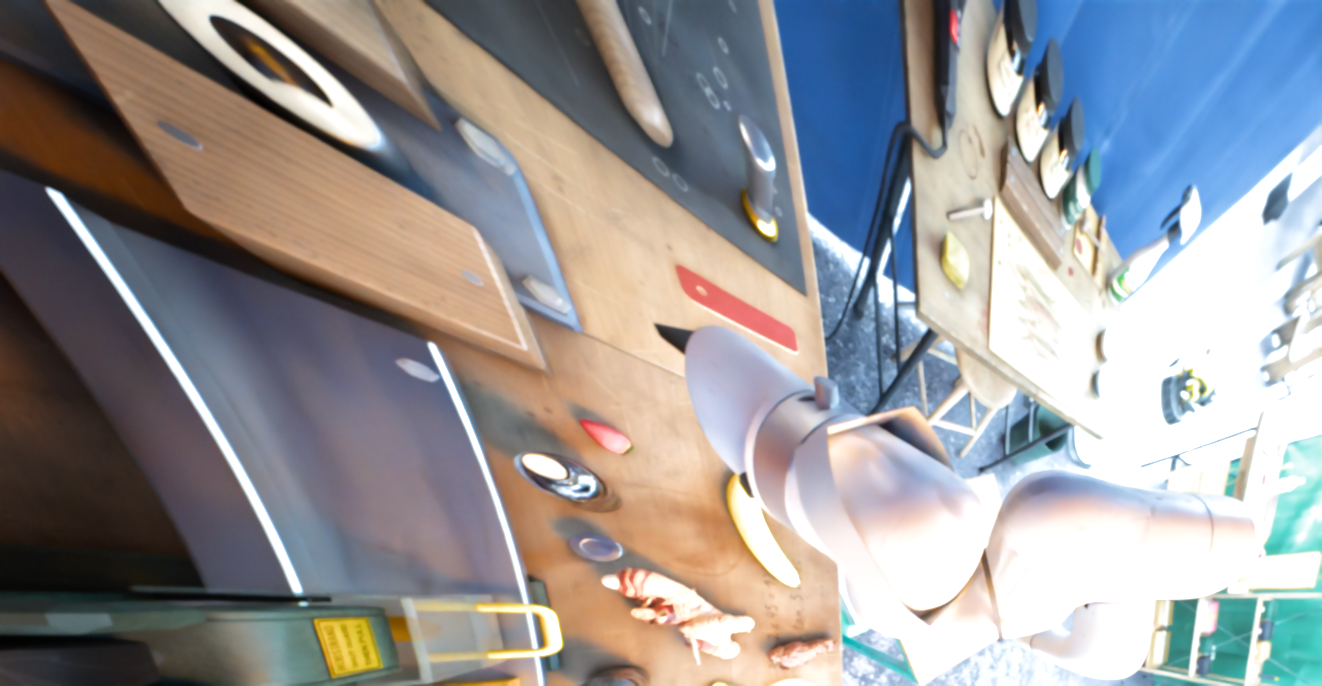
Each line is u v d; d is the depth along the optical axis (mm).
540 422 375
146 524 315
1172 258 1244
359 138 322
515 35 375
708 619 412
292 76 322
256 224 301
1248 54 924
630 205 404
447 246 328
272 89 311
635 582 380
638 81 388
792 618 514
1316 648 2506
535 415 373
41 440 305
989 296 852
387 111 338
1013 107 847
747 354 158
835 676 565
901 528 138
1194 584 223
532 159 377
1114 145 1003
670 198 420
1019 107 835
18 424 303
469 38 367
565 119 387
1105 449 2092
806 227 488
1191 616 3107
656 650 430
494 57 372
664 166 415
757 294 460
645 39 413
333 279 318
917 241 733
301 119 315
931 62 732
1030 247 908
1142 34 882
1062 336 1021
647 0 416
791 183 479
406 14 355
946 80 711
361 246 314
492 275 336
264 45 315
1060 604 206
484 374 361
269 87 311
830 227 1188
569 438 383
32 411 304
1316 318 3897
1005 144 824
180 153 294
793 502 153
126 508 313
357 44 319
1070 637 358
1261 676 2482
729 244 445
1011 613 219
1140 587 211
